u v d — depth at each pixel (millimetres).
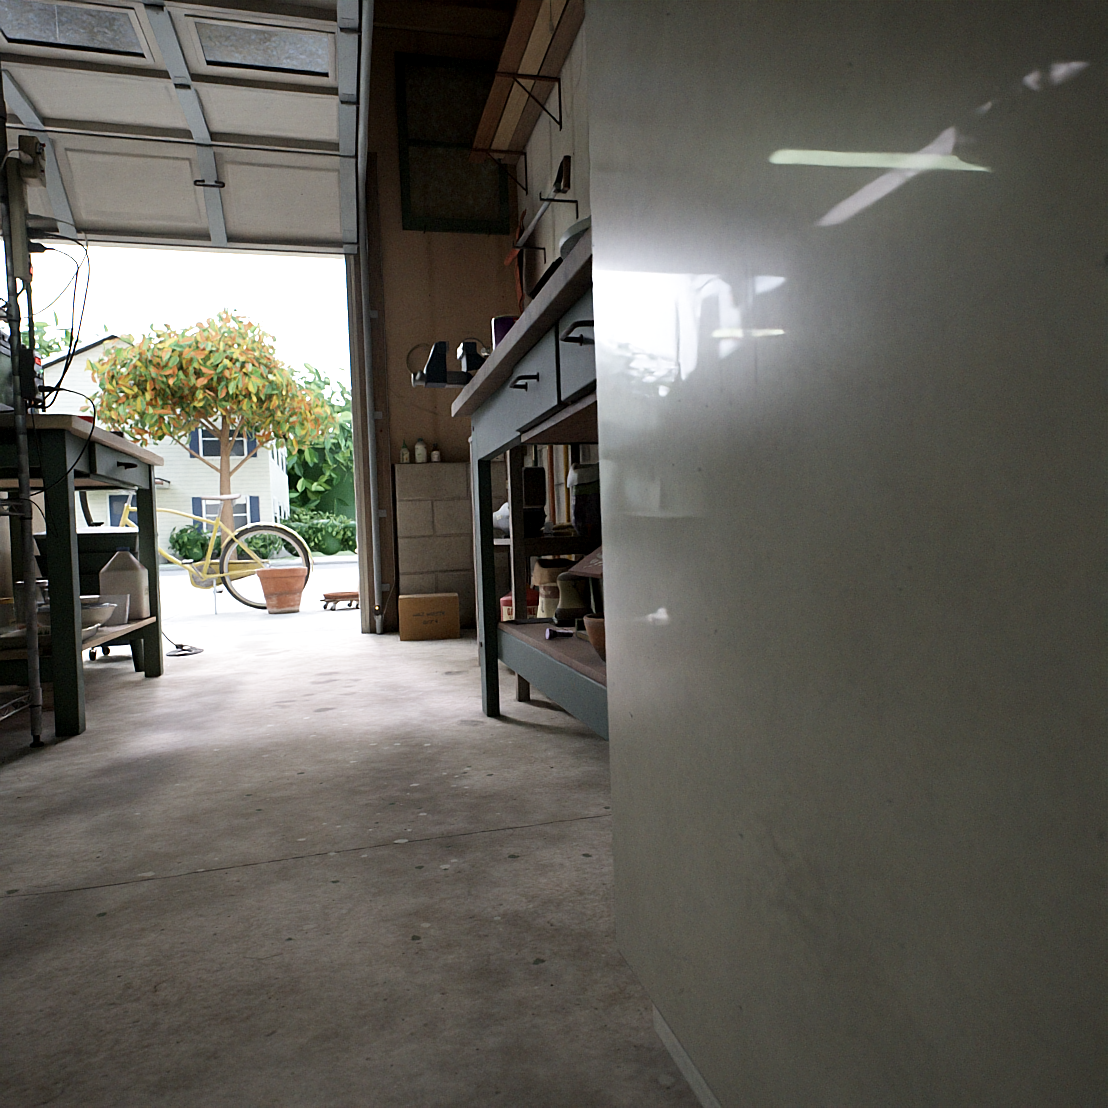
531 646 1987
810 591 461
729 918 579
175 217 4390
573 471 2819
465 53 4838
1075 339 292
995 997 342
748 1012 558
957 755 356
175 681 3280
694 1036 650
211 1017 936
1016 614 322
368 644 4217
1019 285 315
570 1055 841
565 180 3474
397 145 4757
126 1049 886
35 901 1268
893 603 392
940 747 365
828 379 436
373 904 1201
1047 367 304
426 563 4729
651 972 739
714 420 569
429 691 2851
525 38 3619
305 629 5073
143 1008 961
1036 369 308
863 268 404
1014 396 318
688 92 591
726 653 565
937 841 370
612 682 813
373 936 1105
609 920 1124
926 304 363
